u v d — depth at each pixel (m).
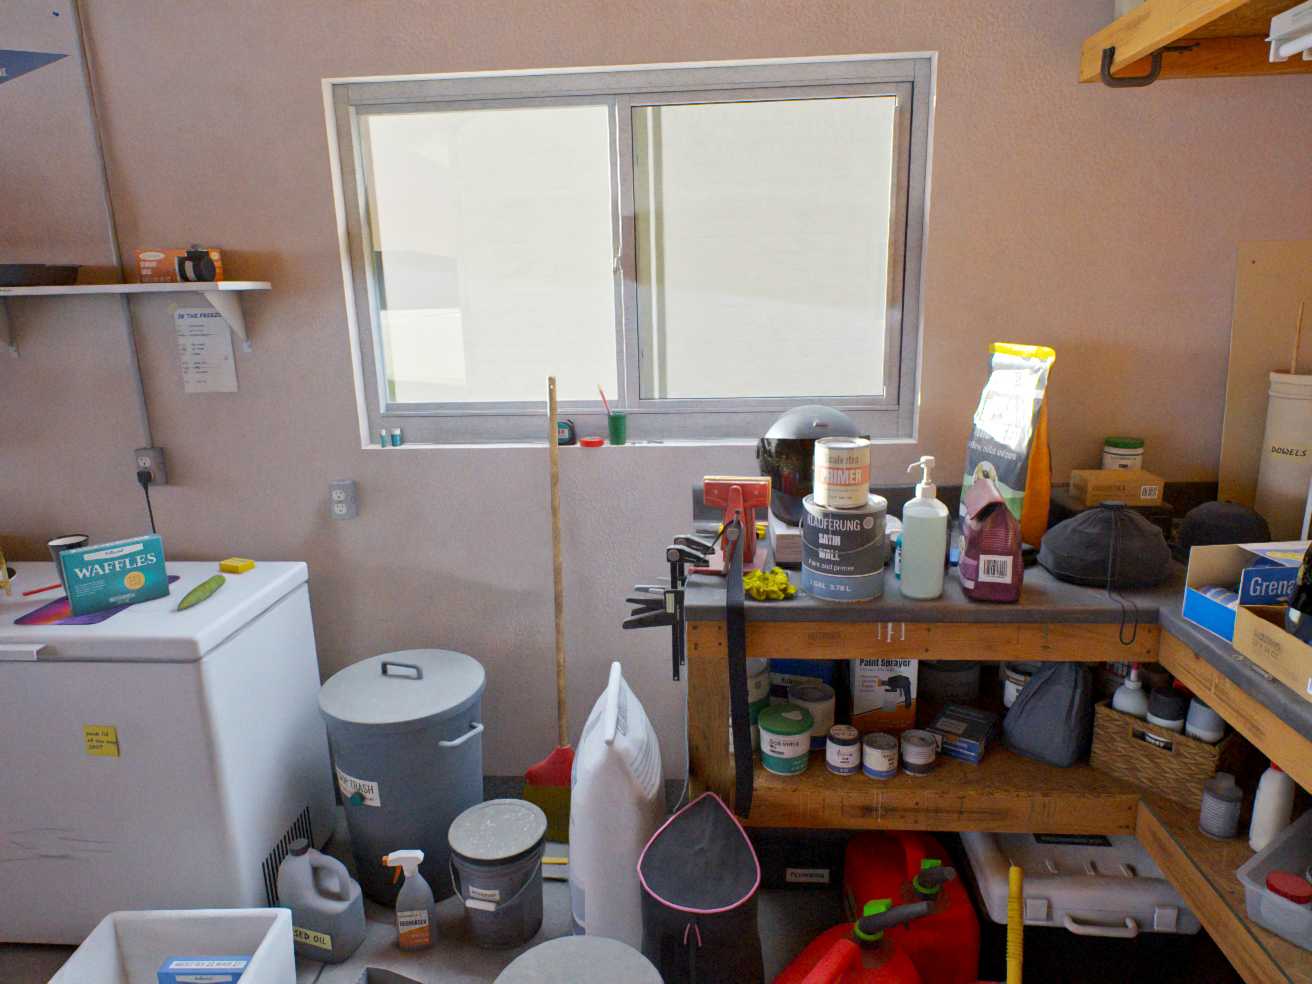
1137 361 2.160
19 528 2.507
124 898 2.032
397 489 2.391
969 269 2.136
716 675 1.791
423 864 2.179
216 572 2.261
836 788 1.835
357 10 2.092
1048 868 1.806
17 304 2.340
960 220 2.109
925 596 1.727
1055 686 1.870
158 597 2.074
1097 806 1.800
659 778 1.998
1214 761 1.684
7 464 2.460
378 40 2.106
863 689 2.034
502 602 2.452
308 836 2.335
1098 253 2.105
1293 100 1.991
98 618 1.950
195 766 1.926
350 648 2.524
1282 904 1.398
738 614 1.724
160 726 1.907
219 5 2.113
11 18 2.157
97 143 2.195
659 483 2.331
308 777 2.338
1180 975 1.945
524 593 2.440
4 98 2.207
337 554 2.453
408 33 2.097
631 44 2.066
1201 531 1.840
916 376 2.258
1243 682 1.399
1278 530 2.017
